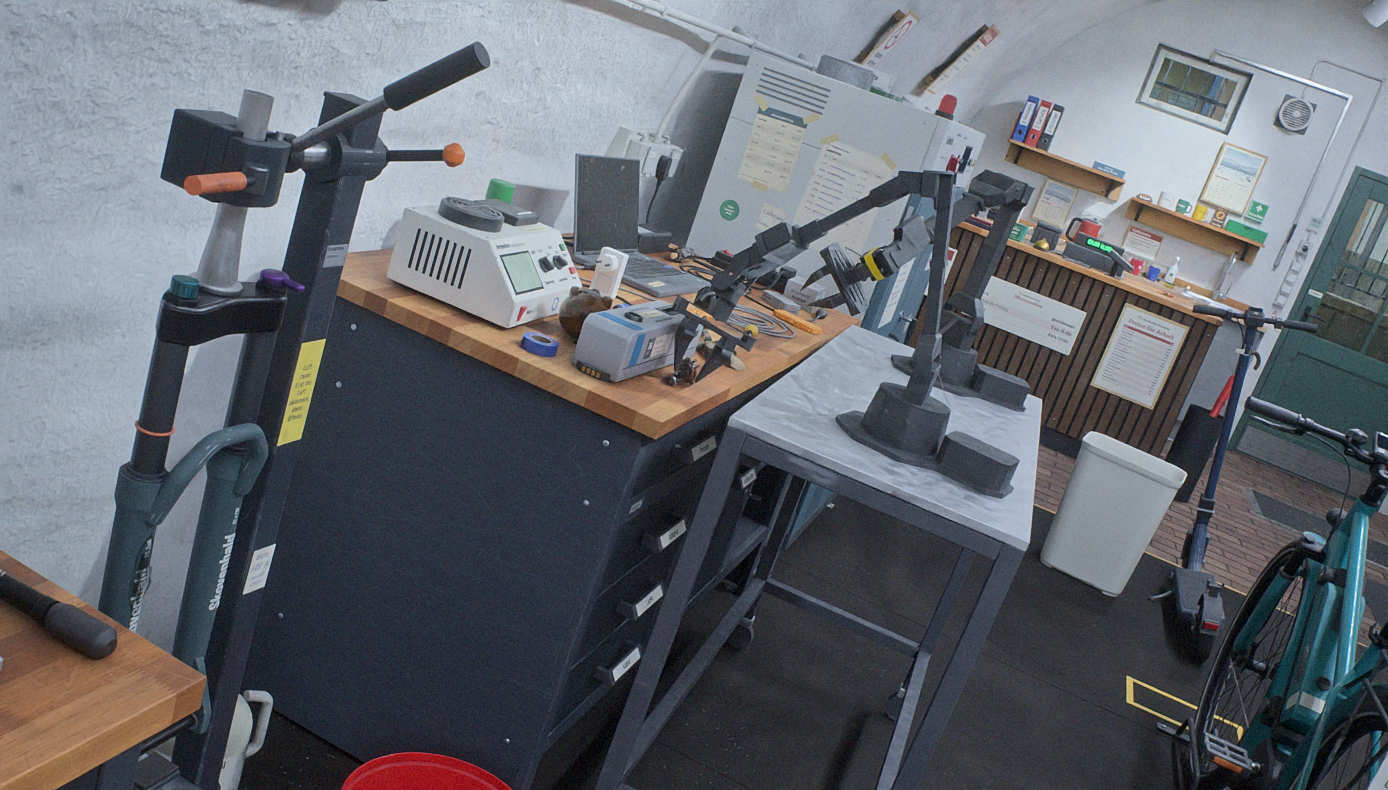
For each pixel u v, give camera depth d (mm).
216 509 1261
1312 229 7757
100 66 1498
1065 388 6320
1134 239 8149
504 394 1932
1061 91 8194
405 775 1840
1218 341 7549
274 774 2060
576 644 1980
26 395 1677
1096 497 4399
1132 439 6240
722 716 2746
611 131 3072
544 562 1955
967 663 1778
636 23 2749
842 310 3341
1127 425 6239
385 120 2168
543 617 1972
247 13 1673
